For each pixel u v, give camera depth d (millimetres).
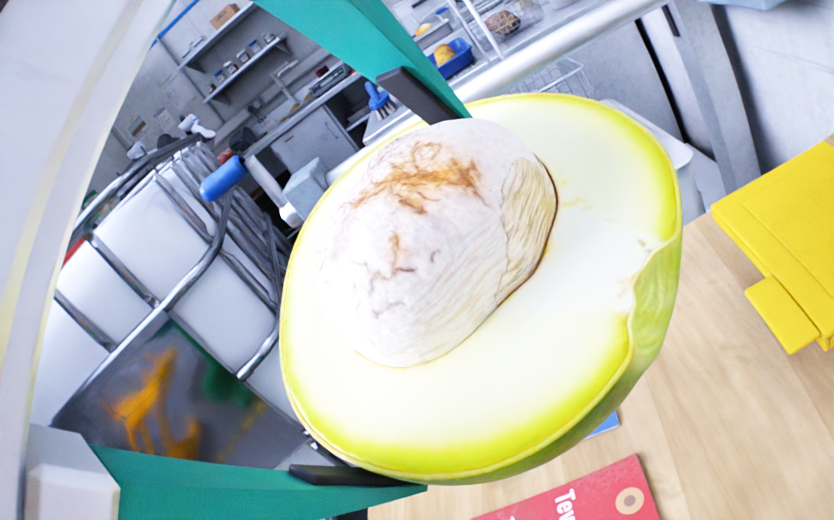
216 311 908
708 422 213
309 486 75
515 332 86
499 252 86
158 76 3338
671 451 215
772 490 166
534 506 237
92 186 3102
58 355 792
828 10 364
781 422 185
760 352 219
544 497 237
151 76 3330
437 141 94
